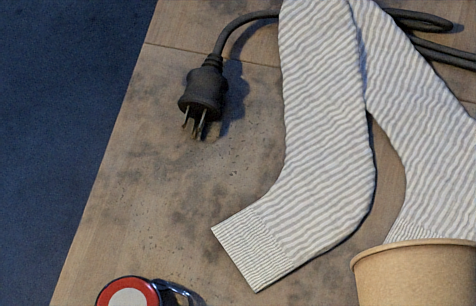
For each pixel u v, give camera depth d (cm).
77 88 184.8
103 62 186.9
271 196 74.4
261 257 72.4
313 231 73.1
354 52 78.2
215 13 81.5
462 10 80.9
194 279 72.4
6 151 180.0
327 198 74.2
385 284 63.3
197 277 72.5
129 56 187.3
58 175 177.9
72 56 187.6
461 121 76.4
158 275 72.7
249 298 71.7
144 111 78.1
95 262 73.2
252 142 76.8
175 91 78.8
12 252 172.3
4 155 179.7
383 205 74.3
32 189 176.9
